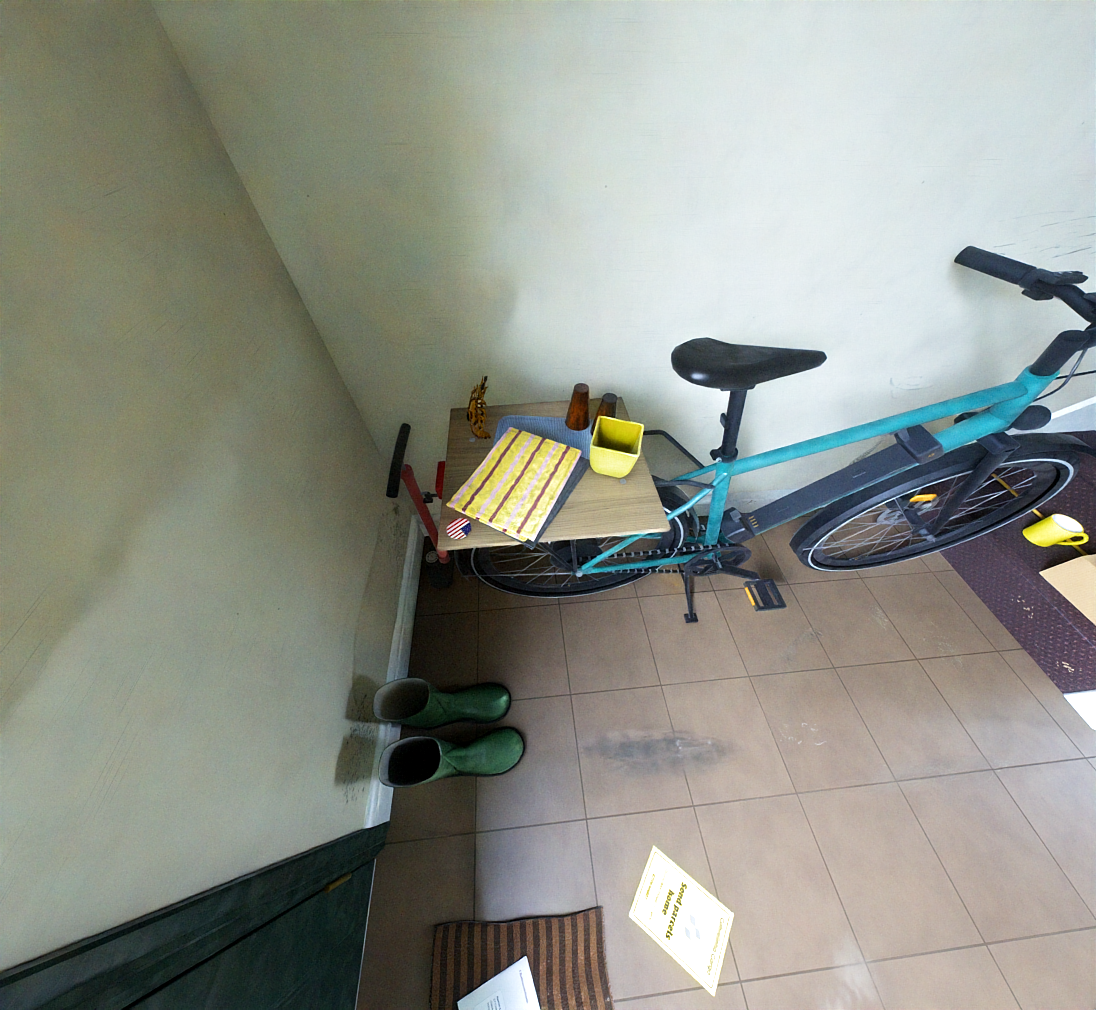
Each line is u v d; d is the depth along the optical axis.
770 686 1.150
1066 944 0.826
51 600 0.316
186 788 0.425
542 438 0.741
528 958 0.805
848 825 0.948
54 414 0.327
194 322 0.480
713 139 0.598
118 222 0.393
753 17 0.500
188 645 0.440
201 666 0.456
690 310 0.831
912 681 1.161
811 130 0.600
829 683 1.156
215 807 0.462
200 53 0.483
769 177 0.645
